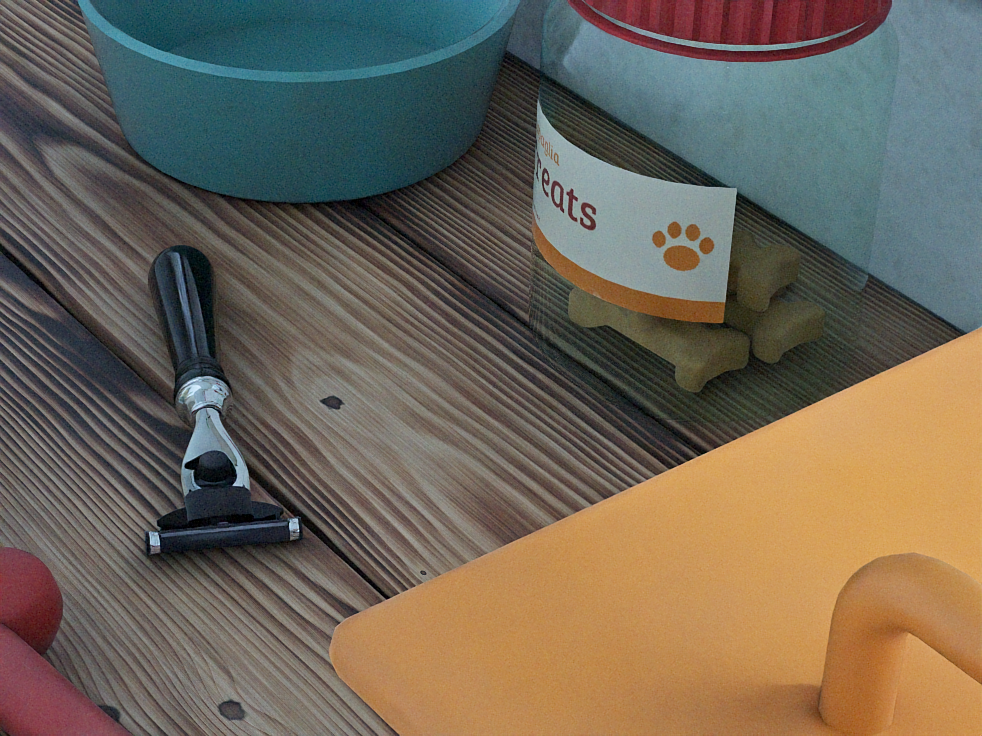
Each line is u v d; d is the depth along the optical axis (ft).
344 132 2.612
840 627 1.108
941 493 1.294
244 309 2.515
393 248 2.624
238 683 2.036
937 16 2.415
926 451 1.325
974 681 1.169
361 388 2.402
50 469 2.275
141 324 2.485
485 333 2.492
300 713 2.008
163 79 2.598
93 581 2.141
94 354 2.436
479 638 1.184
